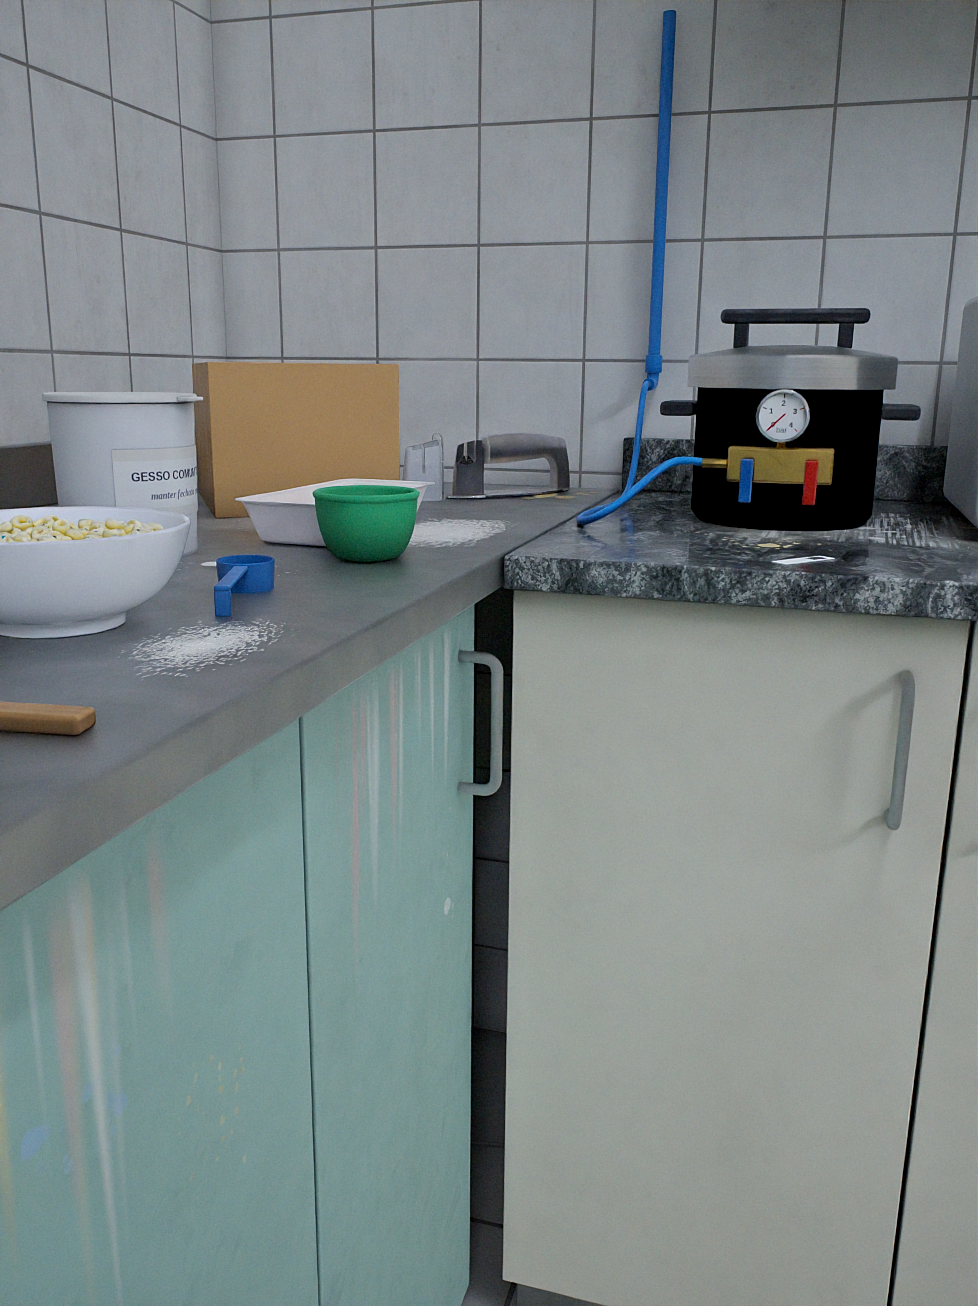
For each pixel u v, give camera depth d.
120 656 0.586
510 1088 1.082
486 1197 1.396
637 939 1.004
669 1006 1.011
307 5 1.459
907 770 0.898
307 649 0.605
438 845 0.914
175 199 1.455
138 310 1.397
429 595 0.764
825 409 1.055
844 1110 0.984
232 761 0.566
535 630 0.963
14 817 0.375
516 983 1.052
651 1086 1.036
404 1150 0.891
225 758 0.506
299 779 0.645
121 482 0.856
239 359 1.606
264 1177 0.642
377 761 0.764
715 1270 1.063
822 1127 0.995
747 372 1.056
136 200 1.375
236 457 1.131
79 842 0.407
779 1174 1.018
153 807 0.452
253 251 1.561
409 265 1.500
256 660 0.581
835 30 1.289
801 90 1.313
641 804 0.973
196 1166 0.563
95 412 0.840
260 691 0.534
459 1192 1.068
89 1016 0.463
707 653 0.924
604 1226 1.088
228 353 1.609
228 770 0.562
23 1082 0.426
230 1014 0.585
